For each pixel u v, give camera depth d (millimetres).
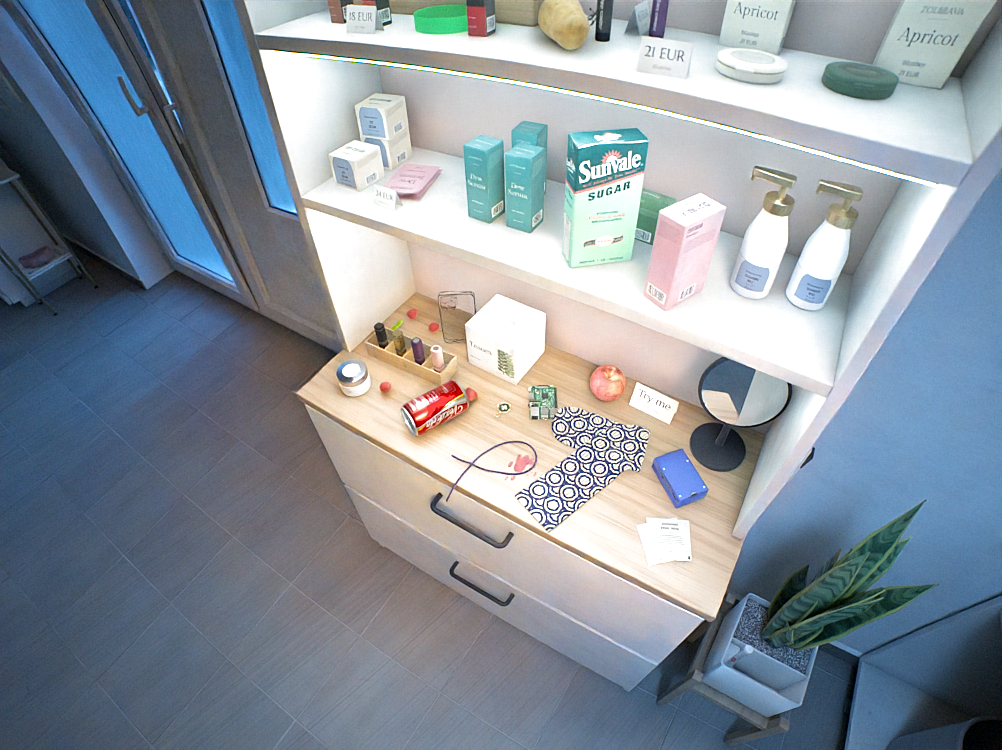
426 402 981
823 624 884
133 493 1835
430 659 1455
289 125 792
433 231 781
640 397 1027
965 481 811
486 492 928
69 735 1300
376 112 845
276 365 2264
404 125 901
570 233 673
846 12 506
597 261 707
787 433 744
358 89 881
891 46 465
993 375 678
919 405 775
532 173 698
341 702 1372
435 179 887
